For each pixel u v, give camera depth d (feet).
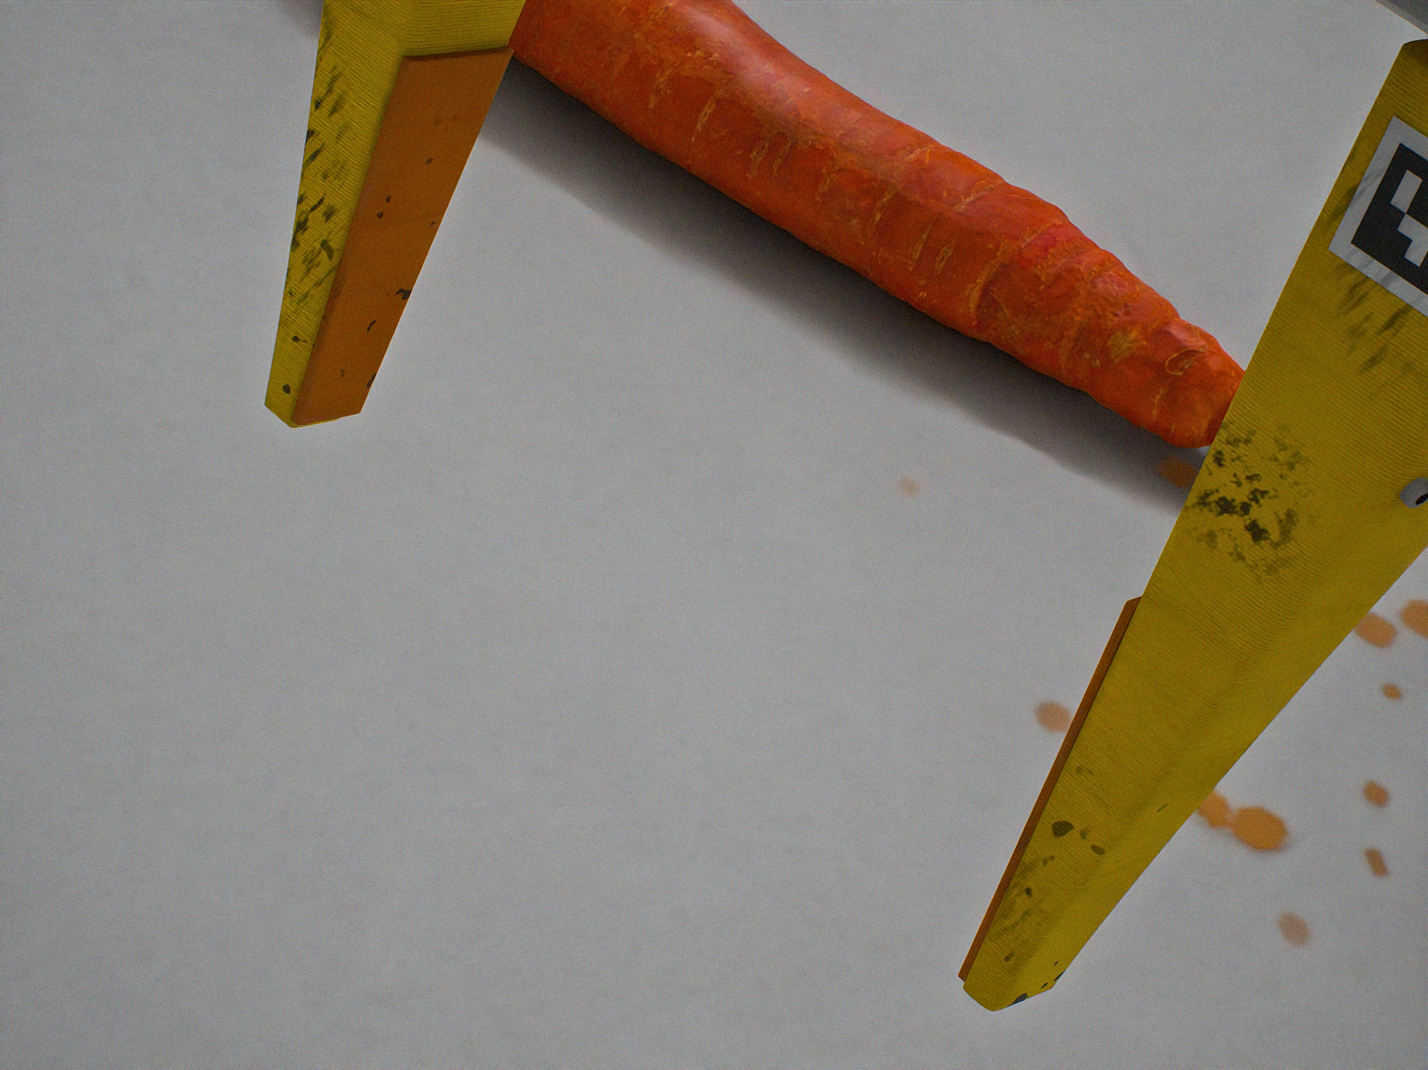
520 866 1.508
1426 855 1.572
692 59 1.811
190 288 1.746
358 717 1.558
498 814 1.527
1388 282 1.076
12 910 1.460
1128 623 1.161
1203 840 1.563
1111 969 1.505
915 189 1.760
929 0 1.989
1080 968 1.504
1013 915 1.209
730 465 1.700
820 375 1.754
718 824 1.538
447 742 1.553
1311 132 1.943
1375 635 1.663
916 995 1.483
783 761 1.568
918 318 1.793
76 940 1.453
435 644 1.594
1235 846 1.563
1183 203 1.885
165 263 1.757
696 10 1.825
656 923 1.494
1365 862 1.565
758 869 1.522
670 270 1.797
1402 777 1.605
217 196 1.798
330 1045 1.430
